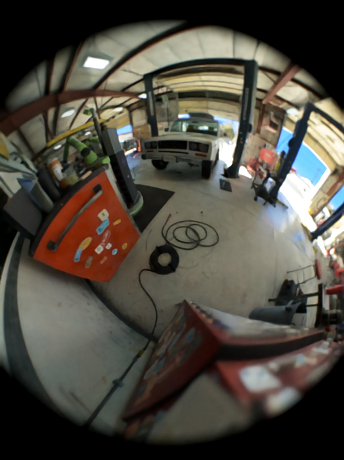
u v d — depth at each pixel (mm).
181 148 1430
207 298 886
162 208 1647
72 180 314
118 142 697
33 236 156
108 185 533
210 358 64
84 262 549
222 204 1637
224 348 71
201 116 1433
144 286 1014
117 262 951
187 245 1258
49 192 227
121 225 823
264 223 1347
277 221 1347
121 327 583
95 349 167
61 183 286
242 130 998
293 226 1206
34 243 156
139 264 1161
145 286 1013
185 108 2312
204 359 69
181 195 1814
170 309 858
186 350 146
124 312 833
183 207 1629
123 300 917
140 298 936
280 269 826
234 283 925
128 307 871
